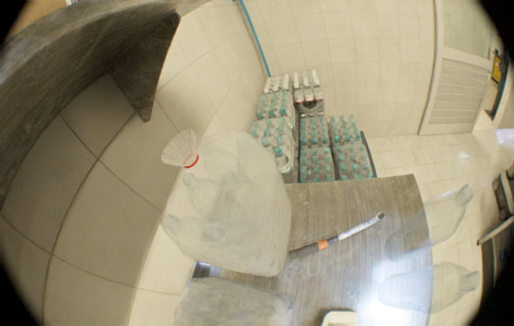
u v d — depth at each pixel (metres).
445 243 0.556
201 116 0.539
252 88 1.010
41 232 0.090
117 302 0.175
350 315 0.214
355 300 0.262
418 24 0.550
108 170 0.245
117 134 0.268
